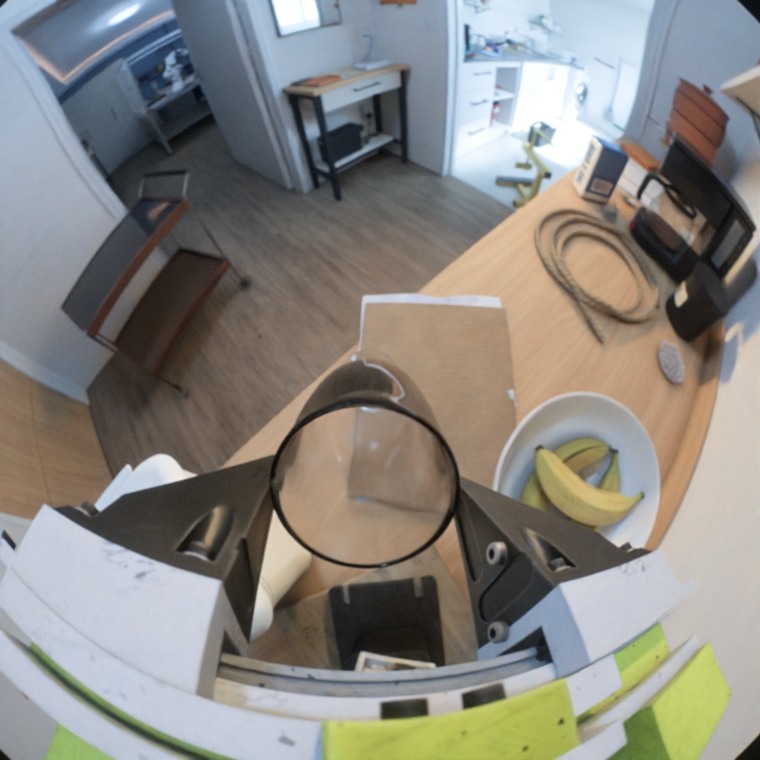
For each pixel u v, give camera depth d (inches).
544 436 13.47
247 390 56.00
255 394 55.57
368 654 8.94
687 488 10.34
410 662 8.64
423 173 73.90
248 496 2.71
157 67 79.82
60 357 49.01
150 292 54.94
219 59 39.28
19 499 20.94
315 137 62.76
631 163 23.26
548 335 16.72
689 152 7.65
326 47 41.30
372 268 63.02
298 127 56.33
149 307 53.42
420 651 9.03
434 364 16.52
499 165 74.15
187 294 53.08
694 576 5.45
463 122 62.08
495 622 2.19
